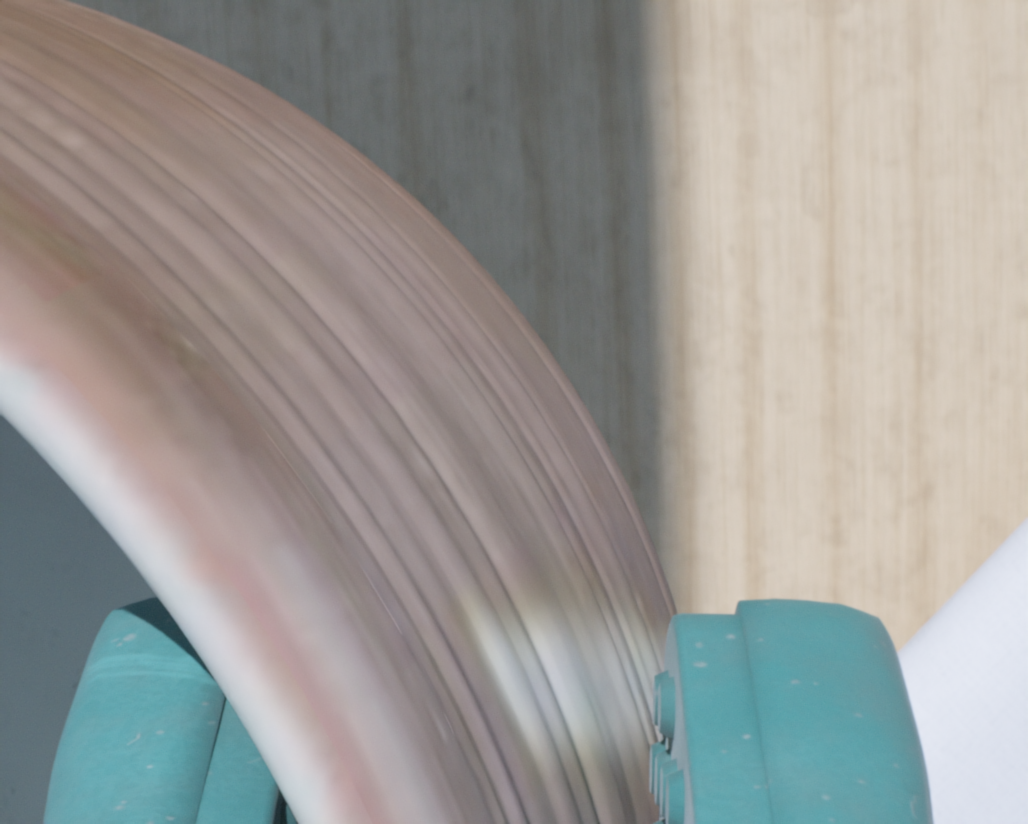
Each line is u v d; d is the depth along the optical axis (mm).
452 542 108
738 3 390
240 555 92
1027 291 382
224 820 97
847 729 100
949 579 404
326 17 427
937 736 360
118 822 96
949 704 359
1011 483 394
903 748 100
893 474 403
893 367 397
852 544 411
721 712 102
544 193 418
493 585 110
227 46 439
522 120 416
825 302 400
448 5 415
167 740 101
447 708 100
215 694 104
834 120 389
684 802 101
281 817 99
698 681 105
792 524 415
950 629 361
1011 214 380
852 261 395
